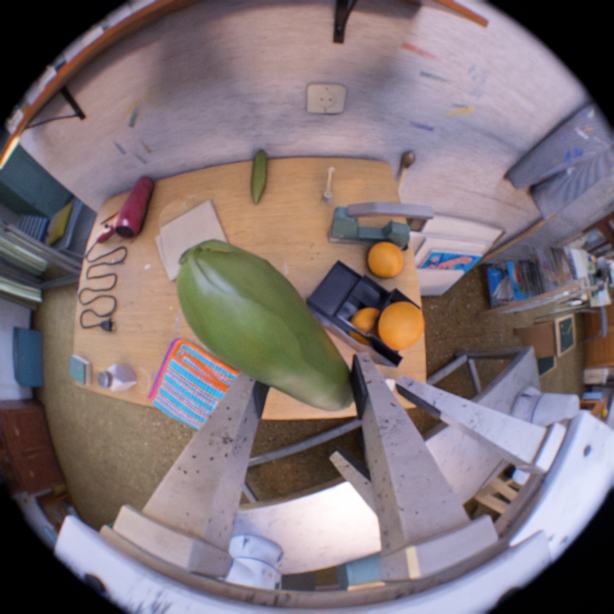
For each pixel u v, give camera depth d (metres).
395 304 0.310
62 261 1.027
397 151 0.496
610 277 0.677
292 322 0.062
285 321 0.060
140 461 1.038
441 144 0.434
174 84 0.238
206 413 0.382
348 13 0.099
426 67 0.213
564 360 1.176
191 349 0.414
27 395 0.874
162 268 0.455
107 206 0.499
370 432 0.078
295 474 1.075
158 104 0.274
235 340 0.052
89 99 0.144
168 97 0.266
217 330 0.051
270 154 0.521
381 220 0.480
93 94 0.139
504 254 1.014
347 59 0.236
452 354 1.209
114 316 0.433
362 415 0.093
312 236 0.470
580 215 0.427
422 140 0.437
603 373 0.731
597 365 0.883
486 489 0.563
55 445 0.934
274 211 0.481
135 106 0.248
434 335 1.231
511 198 0.568
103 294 0.443
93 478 0.933
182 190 0.497
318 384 0.087
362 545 0.465
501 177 0.482
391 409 0.076
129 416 1.103
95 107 0.179
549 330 0.861
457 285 1.292
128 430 1.081
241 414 0.075
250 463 0.962
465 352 1.108
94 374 0.402
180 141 0.412
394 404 0.079
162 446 1.077
